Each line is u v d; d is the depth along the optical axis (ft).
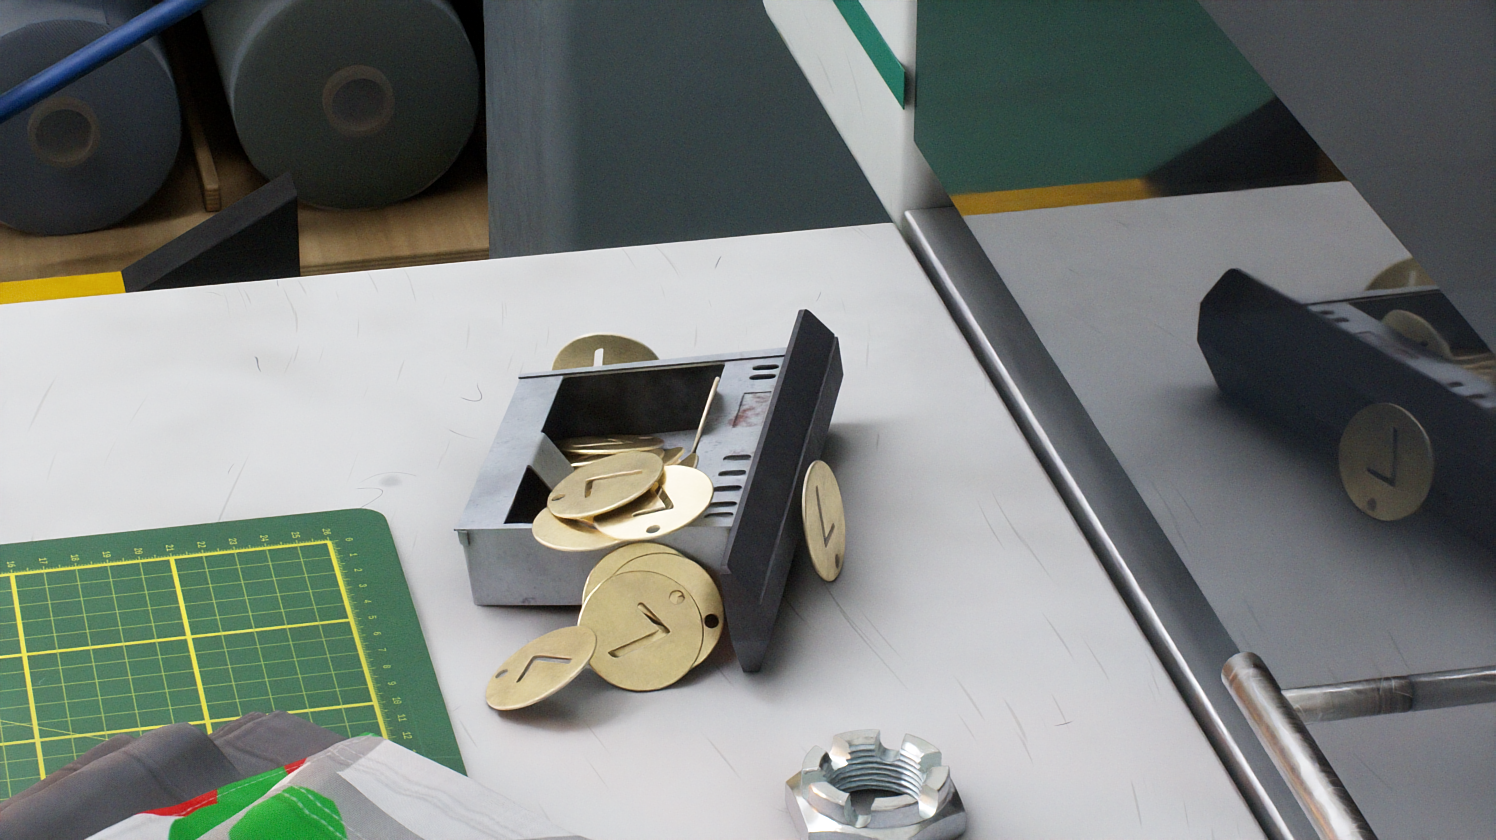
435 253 10.491
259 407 4.847
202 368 4.933
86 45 9.992
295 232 9.019
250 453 4.751
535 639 4.341
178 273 9.004
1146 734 4.232
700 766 4.182
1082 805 4.119
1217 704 4.256
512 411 4.652
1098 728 4.242
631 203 8.928
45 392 4.881
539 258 5.188
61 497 4.663
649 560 4.354
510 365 4.938
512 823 4.045
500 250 9.624
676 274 5.148
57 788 3.960
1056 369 4.898
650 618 4.432
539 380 4.711
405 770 4.122
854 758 4.118
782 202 8.999
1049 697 4.294
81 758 4.114
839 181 9.005
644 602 4.335
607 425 4.744
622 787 4.149
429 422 4.815
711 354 4.962
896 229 5.260
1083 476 4.673
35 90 9.973
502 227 9.564
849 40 5.467
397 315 5.052
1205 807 4.116
